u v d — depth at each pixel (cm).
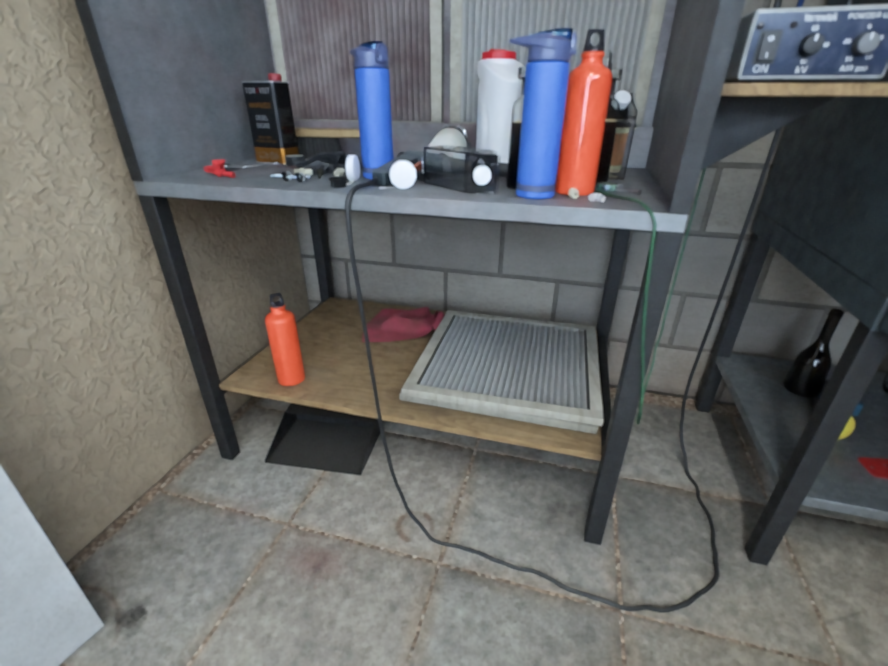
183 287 108.5
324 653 88.4
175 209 120.9
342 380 126.4
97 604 96.8
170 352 125.6
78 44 92.8
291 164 116.5
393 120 128.7
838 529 114.0
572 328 146.3
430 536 110.4
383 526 114.5
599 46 74.5
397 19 117.4
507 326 150.2
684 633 91.9
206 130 112.3
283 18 124.8
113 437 112.3
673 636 91.4
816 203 97.2
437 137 101.5
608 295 146.7
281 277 170.5
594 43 108.3
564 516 117.4
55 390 97.6
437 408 115.3
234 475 129.6
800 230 102.3
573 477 129.4
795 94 63.5
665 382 163.2
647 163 112.6
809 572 103.7
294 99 134.4
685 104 78.5
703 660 87.5
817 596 98.7
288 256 173.0
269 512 118.3
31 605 78.9
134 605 96.7
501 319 151.4
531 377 122.7
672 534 112.6
